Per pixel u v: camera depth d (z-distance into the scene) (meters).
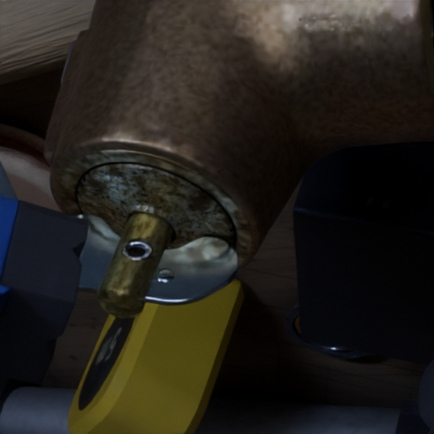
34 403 0.497
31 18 0.273
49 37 0.273
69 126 0.180
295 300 0.392
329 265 0.300
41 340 0.133
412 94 0.174
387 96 0.176
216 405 0.453
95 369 0.393
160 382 0.356
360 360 0.413
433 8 0.203
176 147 0.167
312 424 0.425
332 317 0.322
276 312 0.403
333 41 0.175
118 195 0.179
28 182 0.344
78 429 0.378
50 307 0.129
